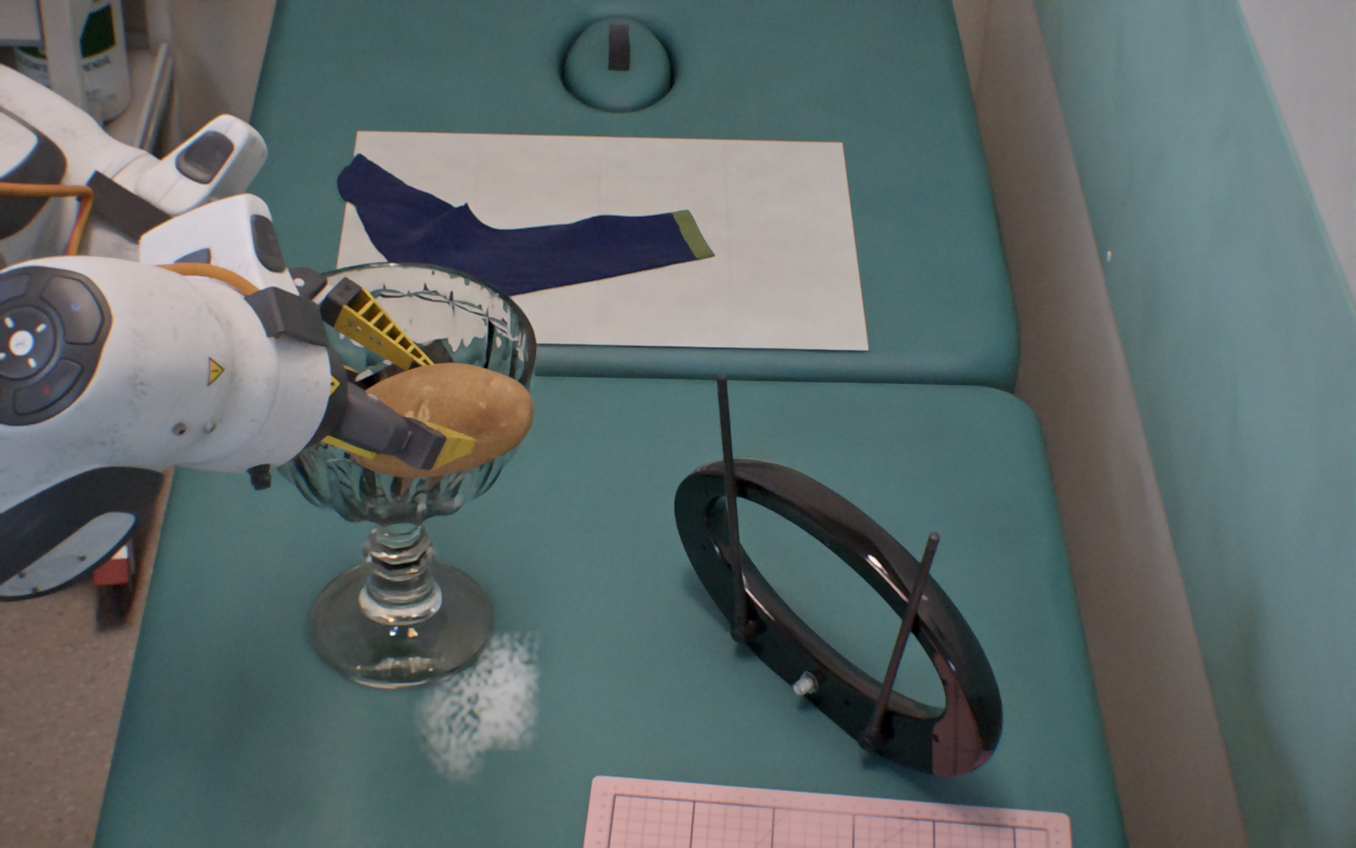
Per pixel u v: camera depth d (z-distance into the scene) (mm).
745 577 1647
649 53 2272
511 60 2250
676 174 2114
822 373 1928
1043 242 2340
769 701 1632
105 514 1077
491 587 1707
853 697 1588
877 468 1821
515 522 1761
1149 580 1878
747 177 2115
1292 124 1524
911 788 1577
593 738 1601
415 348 1400
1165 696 1820
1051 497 1814
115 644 2515
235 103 2758
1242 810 1593
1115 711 1986
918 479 1813
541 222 2051
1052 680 1658
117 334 1020
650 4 2340
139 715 1605
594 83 2229
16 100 1355
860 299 1984
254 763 1573
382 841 1527
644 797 1559
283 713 1608
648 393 1881
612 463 1815
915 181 2120
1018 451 1844
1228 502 1644
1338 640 1401
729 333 1942
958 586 1725
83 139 1359
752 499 1589
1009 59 2549
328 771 1570
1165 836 1811
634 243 2026
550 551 1738
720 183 2106
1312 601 1452
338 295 1398
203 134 1354
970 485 1810
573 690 1633
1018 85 2493
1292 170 1512
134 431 1048
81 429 1026
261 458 1147
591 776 1575
